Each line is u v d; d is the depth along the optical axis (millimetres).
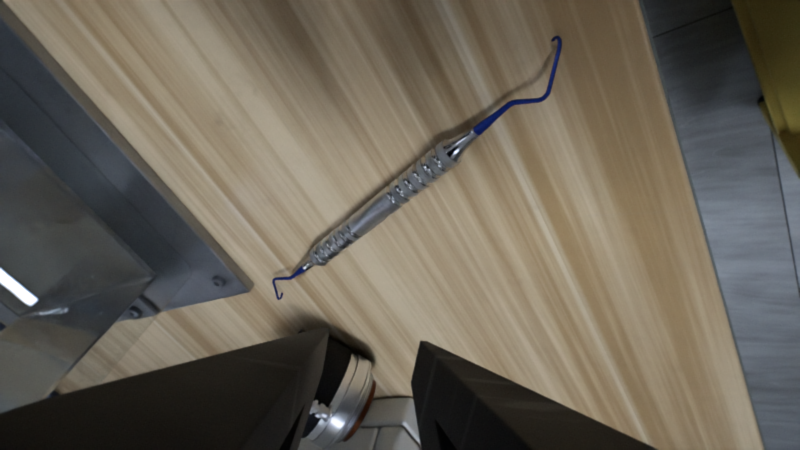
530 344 223
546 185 169
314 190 201
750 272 1067
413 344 248
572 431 57
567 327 210
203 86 184
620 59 137
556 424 59
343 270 228
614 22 132
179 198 229
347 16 151
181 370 56
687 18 804
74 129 210
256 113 185
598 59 139
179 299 274
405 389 277
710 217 1013
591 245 179
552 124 155
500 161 168
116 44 183
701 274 174
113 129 209
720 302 179
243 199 217
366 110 171
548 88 140
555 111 152
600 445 54
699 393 212
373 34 153
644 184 158
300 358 71
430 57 152
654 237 170
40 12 184
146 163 219
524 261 193
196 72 181
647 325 196
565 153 160
